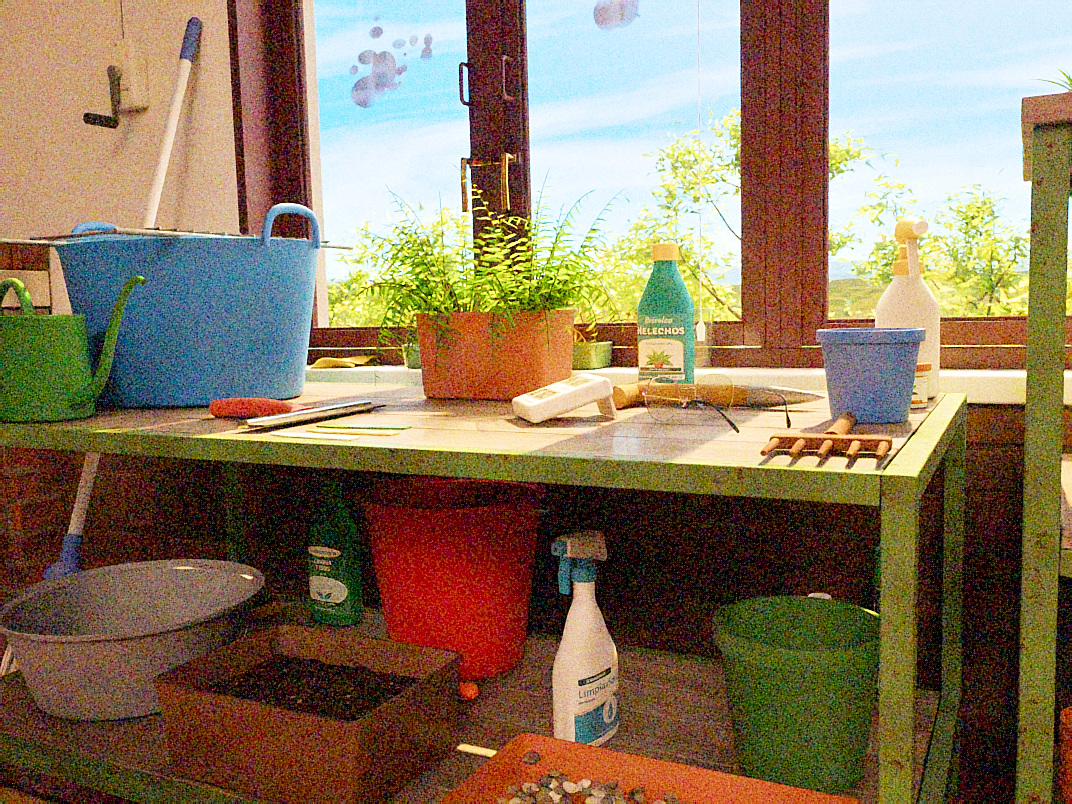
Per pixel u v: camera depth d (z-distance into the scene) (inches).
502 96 67.70
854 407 39.46
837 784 42.13
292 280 55.12
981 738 54.85
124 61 78.64
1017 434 52.39
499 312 50.52
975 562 54.06
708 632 61.81
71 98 84.32
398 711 42.50
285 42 78.04
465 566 54.12
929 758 45.14
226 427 43.93
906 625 28.22
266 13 77.62
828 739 41.49
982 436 53.21
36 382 47.53
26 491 86.07
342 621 66.09
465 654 55.34
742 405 46.05
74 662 50.03
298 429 42.48
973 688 54.77
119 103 79.38
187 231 51.89
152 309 51.96
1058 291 32.96
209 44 76.46
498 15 68.72
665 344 54.60
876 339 38.34
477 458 34.41
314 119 83.81
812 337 61.24
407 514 53.46
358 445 36.90
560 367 53.56
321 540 66.00
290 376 56.52
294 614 69.18
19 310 85.24
